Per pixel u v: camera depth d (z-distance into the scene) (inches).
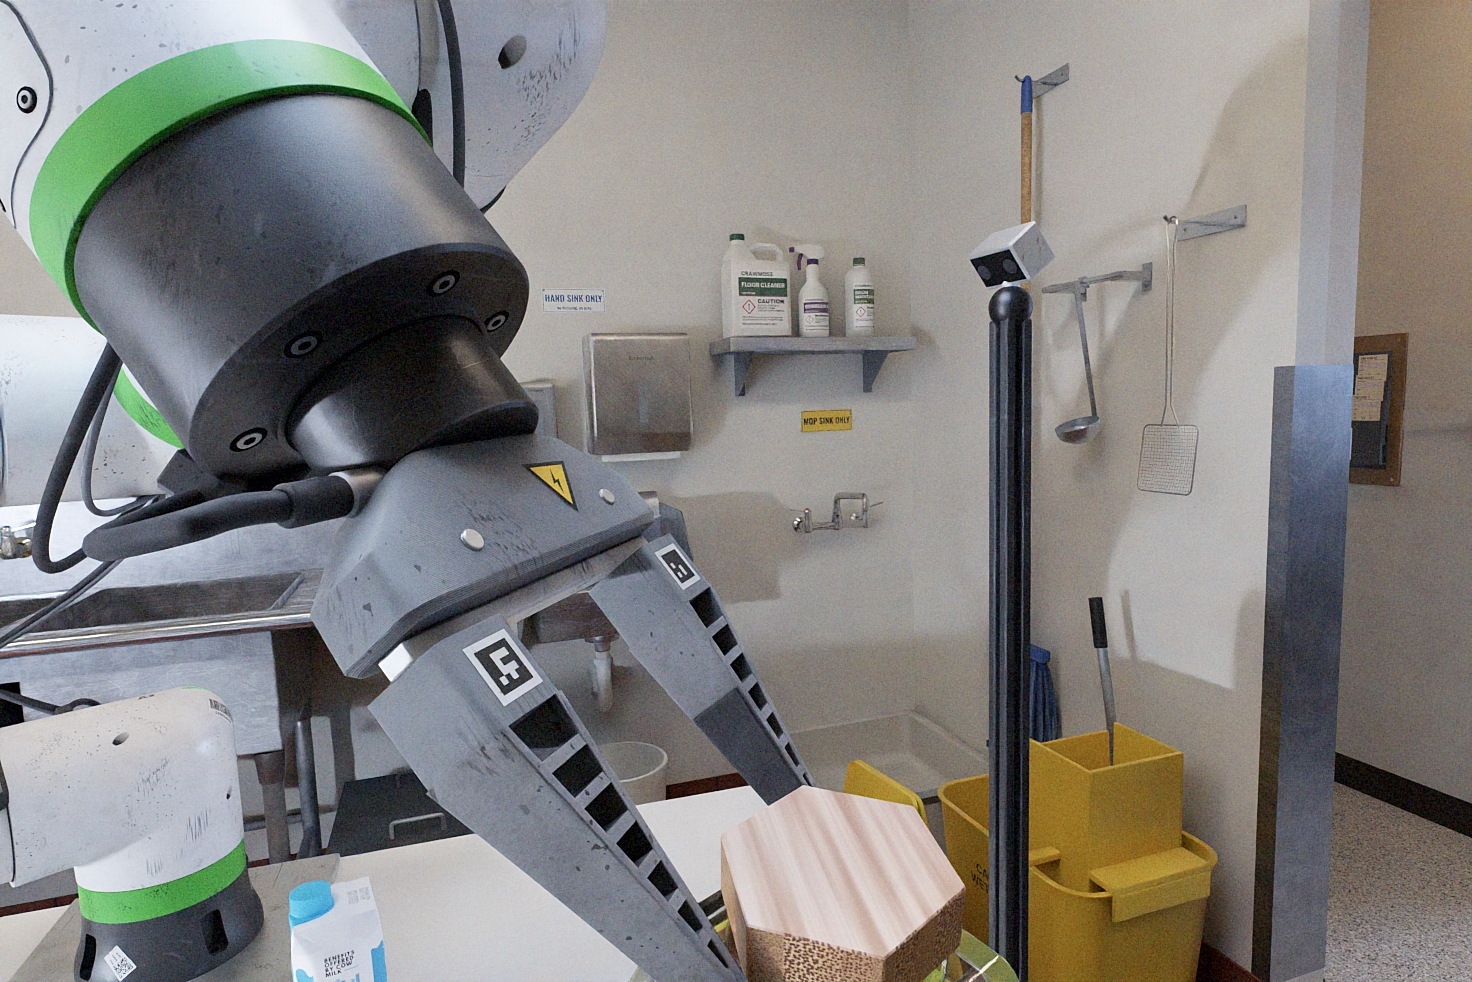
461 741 6.73
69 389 20.76
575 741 7.22
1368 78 101.37
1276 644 63.59
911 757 112.38
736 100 99.29
